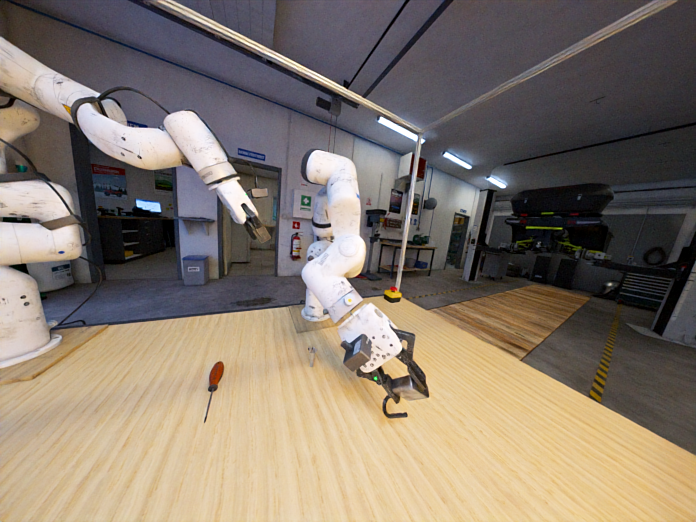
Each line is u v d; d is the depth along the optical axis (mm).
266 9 1452
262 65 2150
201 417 302
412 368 288
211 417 304
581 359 1642
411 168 3827
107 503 195
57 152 1863
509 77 1956
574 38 1493
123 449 245
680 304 2152
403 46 1767
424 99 2461
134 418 285
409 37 1674
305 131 3104
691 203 3525
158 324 542
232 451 261
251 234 503
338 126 3367
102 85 1919
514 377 472
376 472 255
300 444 281
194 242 2659
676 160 3030
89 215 2098
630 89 1875
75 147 1912
